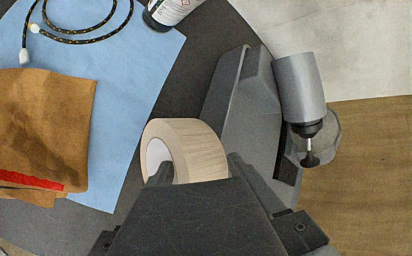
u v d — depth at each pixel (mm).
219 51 348
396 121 345
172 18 209
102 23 178
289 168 436
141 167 222
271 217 61
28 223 98
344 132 551
